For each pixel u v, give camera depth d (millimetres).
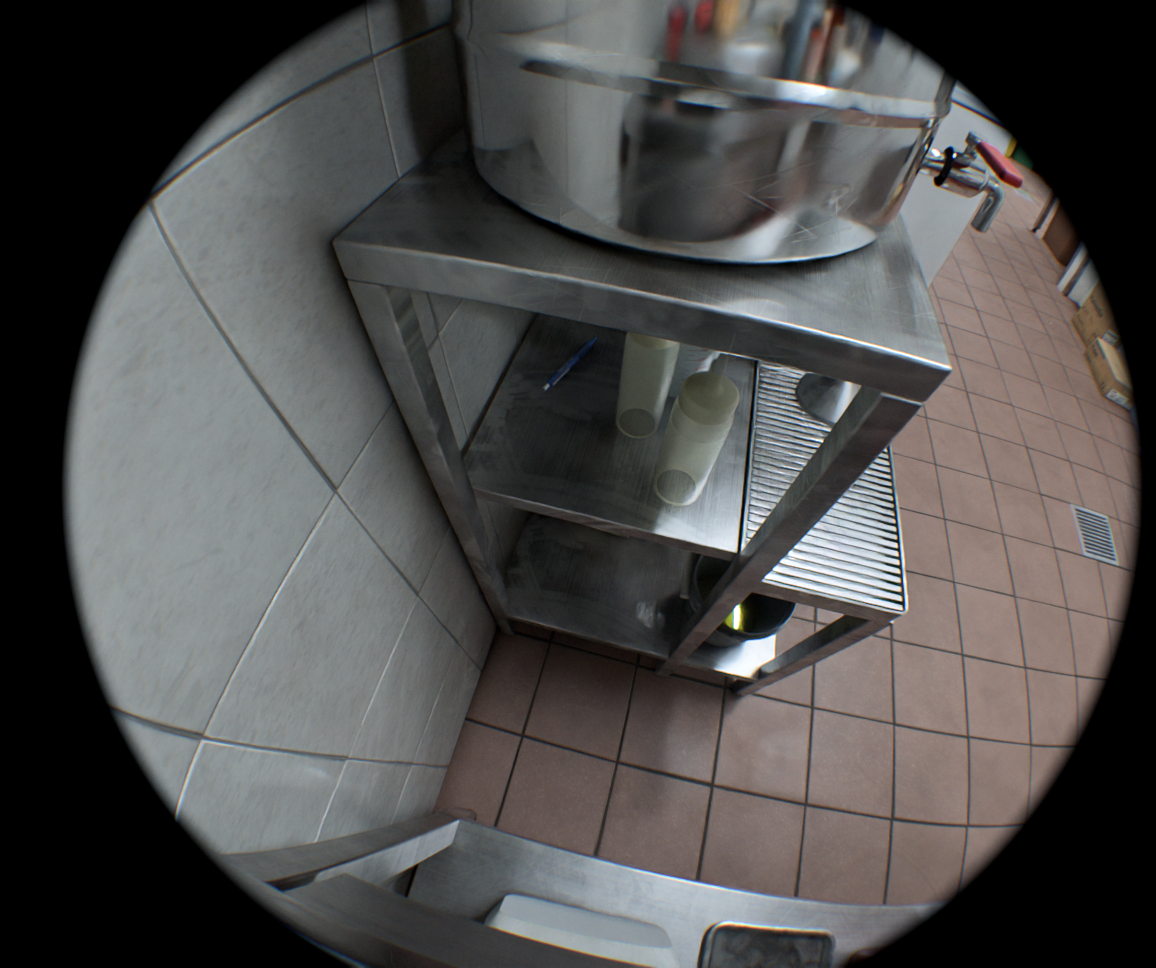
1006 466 1436
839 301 275
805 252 271
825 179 232
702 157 221
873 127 212
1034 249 2403
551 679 1020
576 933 539
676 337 284
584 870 677
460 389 571
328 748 439
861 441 315
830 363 271
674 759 948
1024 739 976
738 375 713
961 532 1287
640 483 596
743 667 897
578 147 235
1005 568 1231
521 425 635
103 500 184
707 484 602
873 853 855
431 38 320
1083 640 1116
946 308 1901
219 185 202
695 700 1014
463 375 570
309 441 330
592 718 982
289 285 273
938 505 1333
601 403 665
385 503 460
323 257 295
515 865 675
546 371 693
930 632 1121
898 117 207
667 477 604
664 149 221
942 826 879
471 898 644
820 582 537
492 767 918
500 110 247
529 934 532
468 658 890
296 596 352
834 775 939
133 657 211
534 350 715
